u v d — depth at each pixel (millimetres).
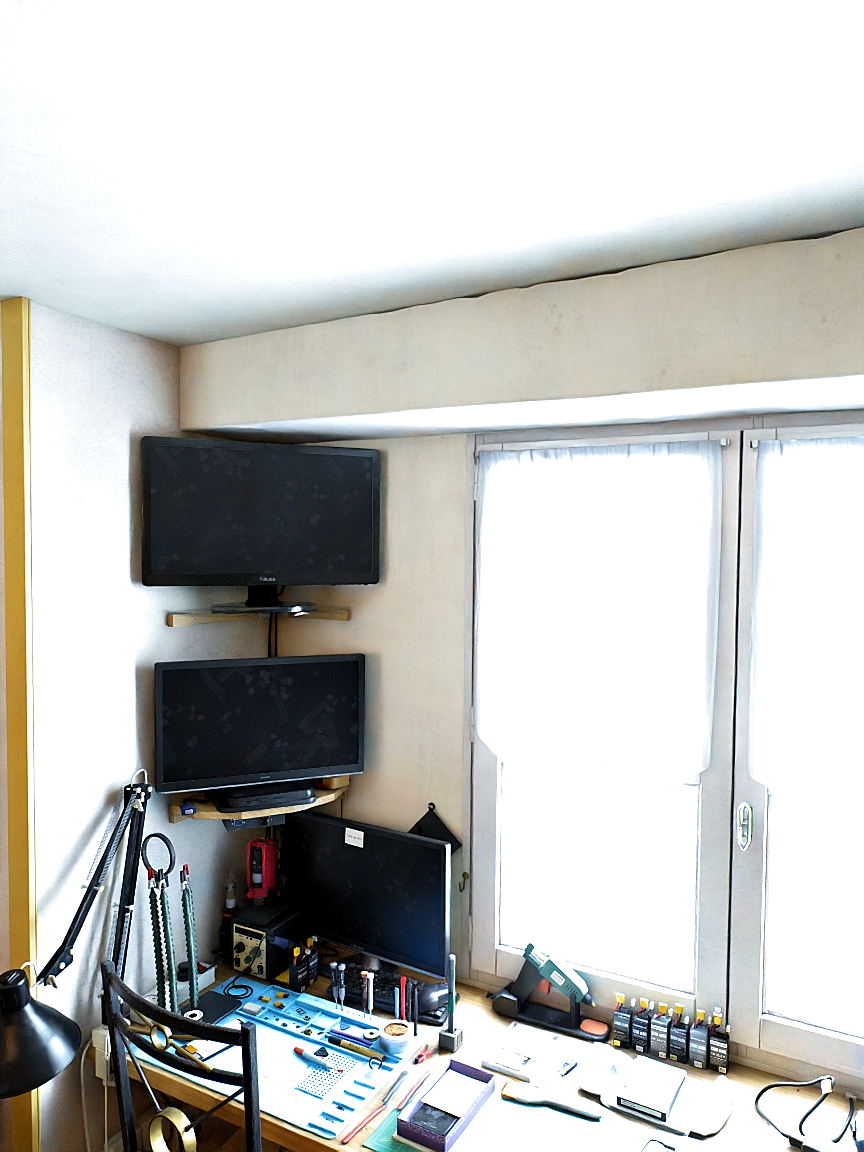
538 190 1156
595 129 994
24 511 1632
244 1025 1408
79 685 1770
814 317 1334
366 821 2192
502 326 1592
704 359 1416
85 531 1775
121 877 1885
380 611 2149
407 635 2113
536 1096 1620
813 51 841
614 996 1860
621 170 1098
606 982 1868
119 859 1879
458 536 2033
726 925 1738
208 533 1937
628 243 1356
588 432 1866
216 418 1947
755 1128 1556
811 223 1281
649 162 1076
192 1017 1851
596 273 1500
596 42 828
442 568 2057
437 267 1460
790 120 974
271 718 2015
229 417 1927
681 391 1445
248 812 1948
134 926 1922
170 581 1906
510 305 1582
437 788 2086
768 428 1667
